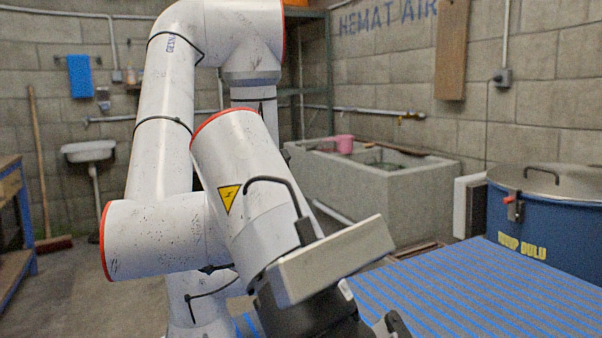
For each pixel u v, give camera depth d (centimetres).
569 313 89.0
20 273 259.3
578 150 180.9
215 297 74.4
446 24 232.8
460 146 240.8
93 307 246.3
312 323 26.7
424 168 228.1
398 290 99.4
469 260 113.6
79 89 342.7
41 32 334.4
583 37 175.2
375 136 318.5
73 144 345.8
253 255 29.4
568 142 184.2
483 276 104.6
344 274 24.3
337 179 264.7
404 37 275.7
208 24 64.7
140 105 52.5
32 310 251.3
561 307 90.9
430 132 262.3
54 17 337.1
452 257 115.9
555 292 96.7
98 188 368.3
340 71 356.8
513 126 207.7
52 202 352.7
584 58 175.4
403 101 283.2
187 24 64.2
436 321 86.6
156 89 52.8
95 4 348.9
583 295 95.8
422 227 231.8
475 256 115.9
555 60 185.9
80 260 315.2
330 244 24.7
